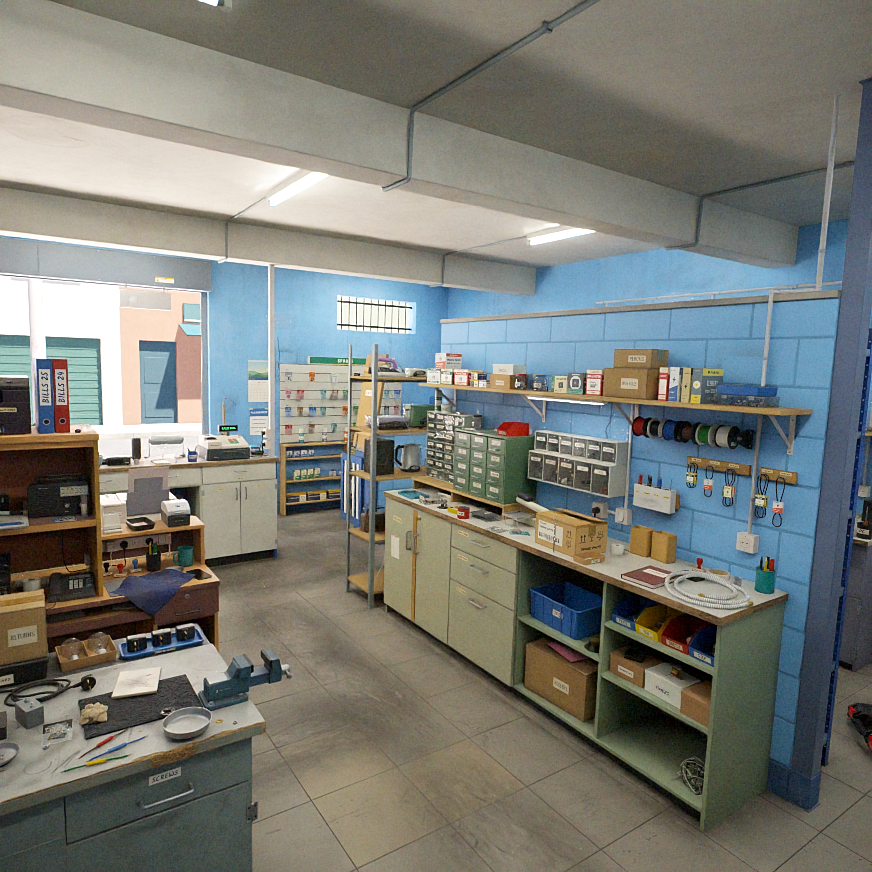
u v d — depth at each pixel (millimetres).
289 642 3898
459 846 2287
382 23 1972
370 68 2276
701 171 3332
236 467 5221
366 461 4592
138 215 4535
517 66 2228
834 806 2558
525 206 3084
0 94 1927
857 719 3065
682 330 2900
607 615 2768
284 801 2493
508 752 2852
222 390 6635
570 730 3028
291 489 7206
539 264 6495
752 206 3999
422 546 3946
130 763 1389
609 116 2644
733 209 4020
